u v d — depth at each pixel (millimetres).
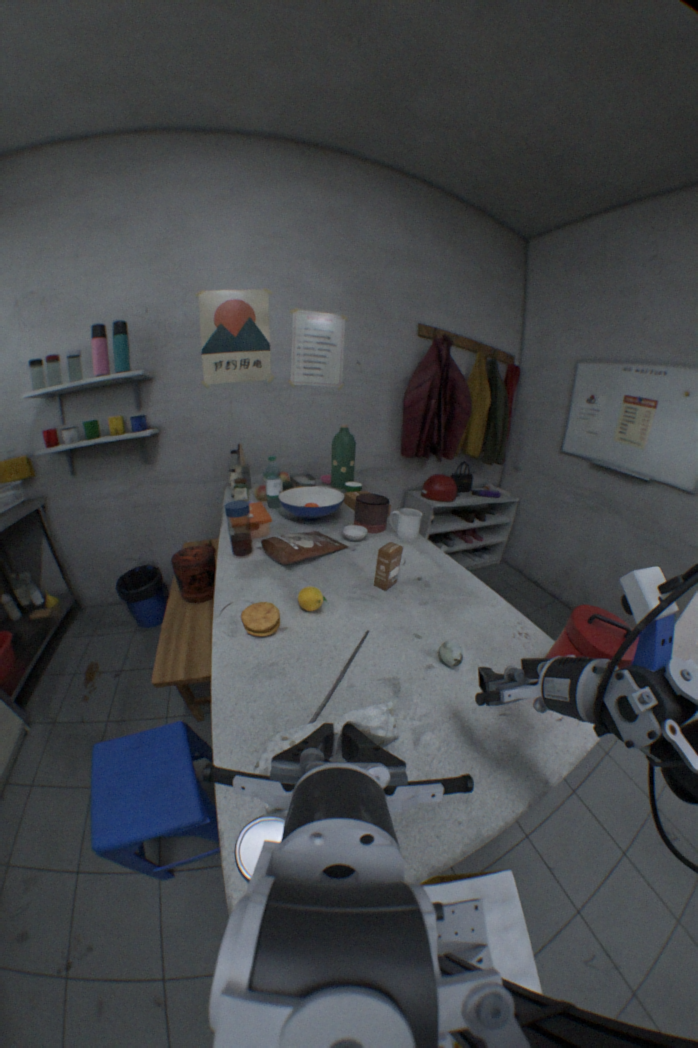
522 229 1088
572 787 617
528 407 1719
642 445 988
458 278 1265
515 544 2070
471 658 455
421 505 1728
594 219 715
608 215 634
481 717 345
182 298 975
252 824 159
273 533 932
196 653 787
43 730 737
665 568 941
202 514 1517
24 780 533
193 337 1086
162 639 822
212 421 1311
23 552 1193
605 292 893
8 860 288
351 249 1063
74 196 514
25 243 533
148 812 364
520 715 336
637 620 115
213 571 1019
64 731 768
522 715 336
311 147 701
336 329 1269
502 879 248
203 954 269
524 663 288
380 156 753
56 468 1104
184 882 433
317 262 1063
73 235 619
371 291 1208
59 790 560
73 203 532
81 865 381
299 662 458
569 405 1394
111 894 342
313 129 596
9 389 828
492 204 949
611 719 118
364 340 1338
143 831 327
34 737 695
